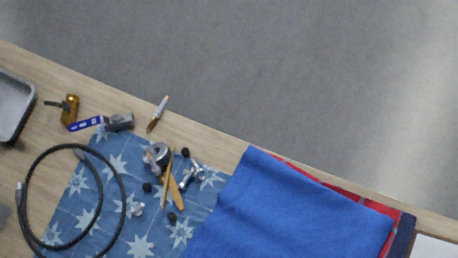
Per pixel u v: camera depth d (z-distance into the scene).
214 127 2.165
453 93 2.179
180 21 2.335
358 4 2.331
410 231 1.091
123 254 1.109
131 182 1.163
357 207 1.095
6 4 2.410
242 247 1.077
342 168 2.091
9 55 1.285
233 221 1.105
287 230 1.087
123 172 1.171
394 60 2.237
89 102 1.233
